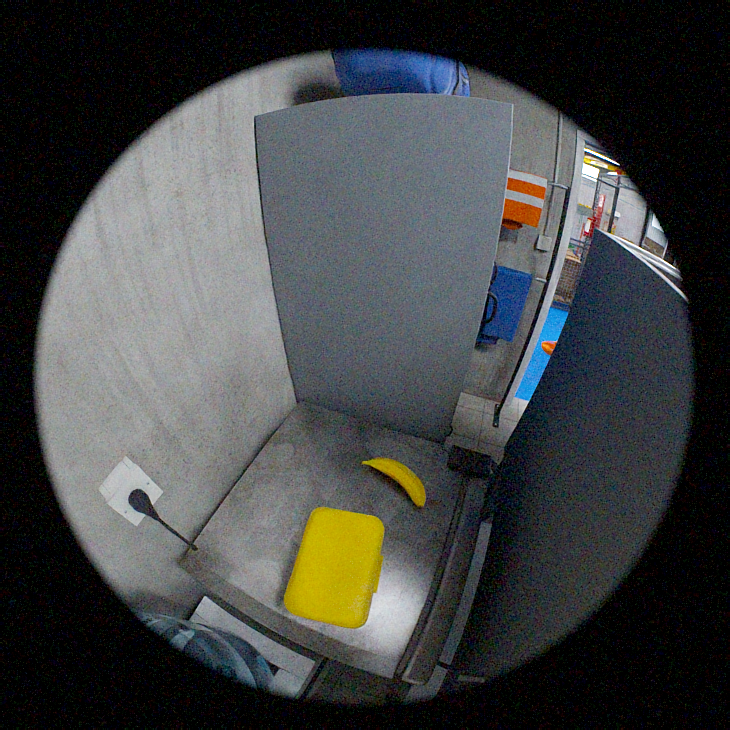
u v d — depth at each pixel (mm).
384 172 386
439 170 354
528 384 2445
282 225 514
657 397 208
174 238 354
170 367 423
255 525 519
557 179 1125
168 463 452
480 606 506
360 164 389
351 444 681
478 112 269
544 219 1314
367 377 690
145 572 390
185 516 509
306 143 388
